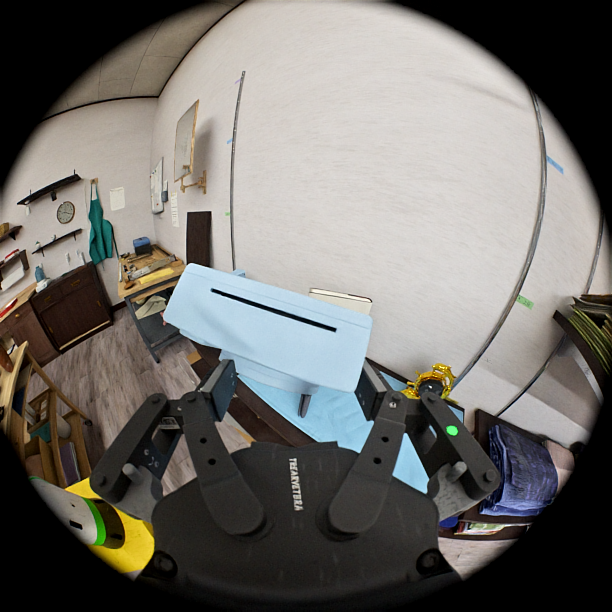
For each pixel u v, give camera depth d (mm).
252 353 90
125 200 1368
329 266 516
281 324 94
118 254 1596
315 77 235
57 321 816
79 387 751
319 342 91
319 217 468
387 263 405
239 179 589
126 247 1663
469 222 239
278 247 611
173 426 60
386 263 407
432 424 52
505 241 194
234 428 970
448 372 291
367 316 94
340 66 180
